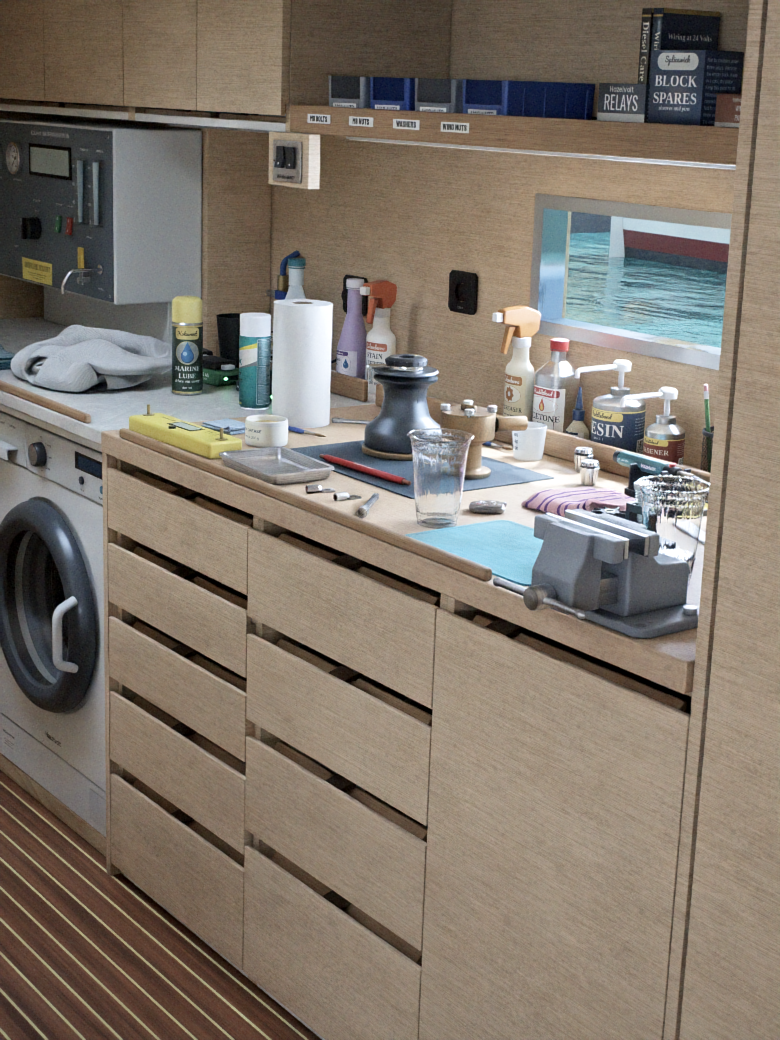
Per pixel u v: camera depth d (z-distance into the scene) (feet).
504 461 9.646
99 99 12.271
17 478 11.547
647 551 6.519
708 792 6.368
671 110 8.172
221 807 9.533
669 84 8.161
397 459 9.521
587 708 6.873
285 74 10.317
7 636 11.704
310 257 12.640
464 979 7.812
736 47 9.056
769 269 5.813
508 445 10.085
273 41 10.325
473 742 7.530
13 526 11.343
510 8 10.485
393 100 10.105
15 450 11.483
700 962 6.518
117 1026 9.158
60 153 12.822
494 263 10.913
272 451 9.465
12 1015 9.230
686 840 6.497
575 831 7.031
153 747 10.140
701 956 6.509
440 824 7.815
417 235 11.540
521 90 9.062
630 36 9.681
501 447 9.931
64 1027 9.131
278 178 10.473
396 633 7.914
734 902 6.328
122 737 10.474
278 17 10.248
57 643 10.668
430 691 7.749
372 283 11.355
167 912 10.430
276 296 12.590
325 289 12.531
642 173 9.738
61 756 11.523
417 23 10.801
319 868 8.745
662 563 6.751
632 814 6.730
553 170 10.348
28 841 11.332
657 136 7.899
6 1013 9.248
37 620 11.836
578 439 9.612
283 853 9.029
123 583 10.196
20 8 13.155
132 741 10.365
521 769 7.274
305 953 8.970
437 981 7.994
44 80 12.976
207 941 9.878
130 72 11.842
